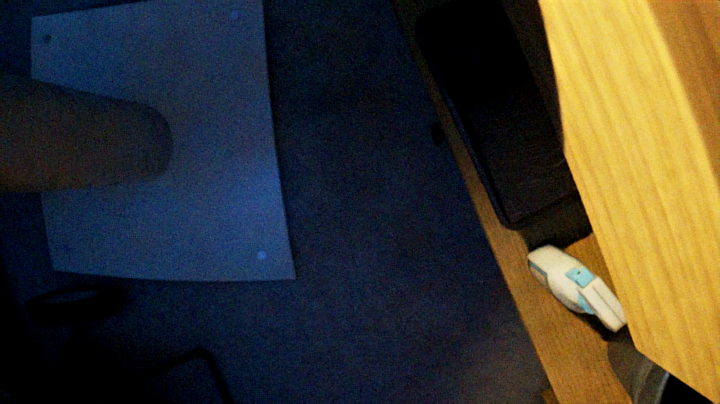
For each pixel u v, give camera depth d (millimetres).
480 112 691
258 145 883
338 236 864
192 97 896
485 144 675
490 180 657
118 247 813
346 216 874
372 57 945
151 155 775
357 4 967
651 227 125
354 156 901
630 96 117
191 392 756
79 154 549
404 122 920
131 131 711
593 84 137
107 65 898
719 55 68
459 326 831
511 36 743
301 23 953
